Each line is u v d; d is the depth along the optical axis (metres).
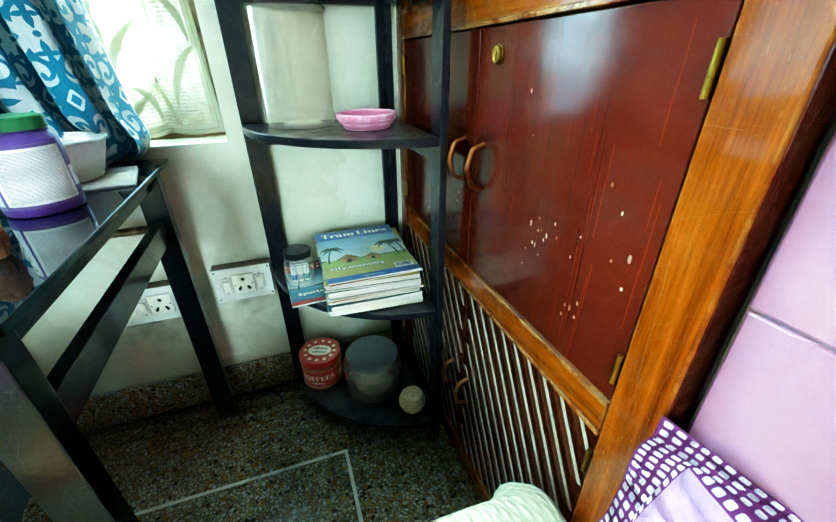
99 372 0.501
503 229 0.606
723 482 0.337
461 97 0.663
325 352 1.122
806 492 0.290
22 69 0.702
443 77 0.627
